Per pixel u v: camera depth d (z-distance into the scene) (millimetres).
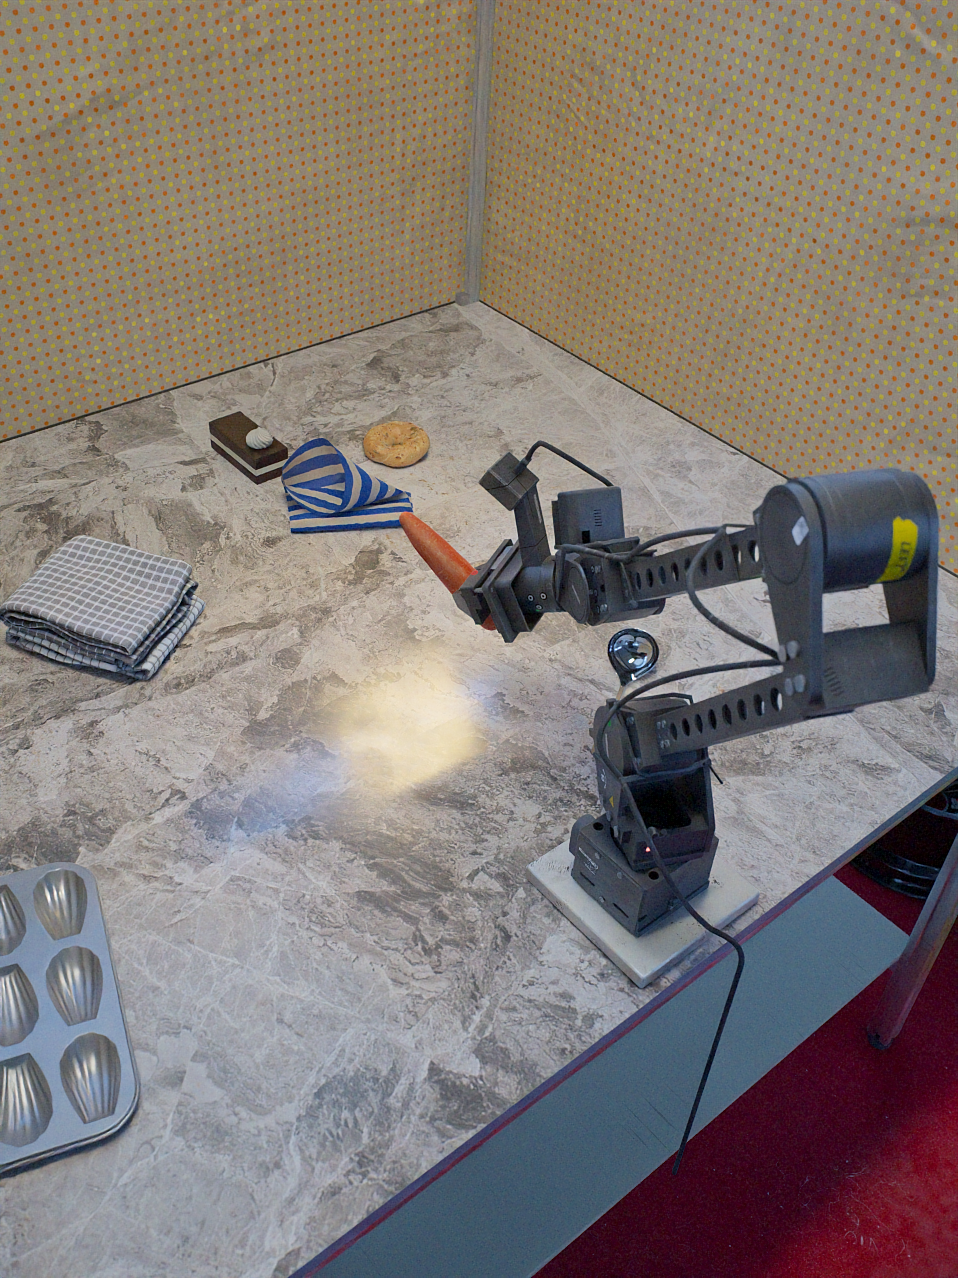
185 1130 956
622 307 1850
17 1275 868
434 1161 947
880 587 1545
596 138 1759
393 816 1213
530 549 1186
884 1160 1843
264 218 1775
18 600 1332
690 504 1667
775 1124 1878
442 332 2020
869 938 1871
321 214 1835
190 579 1401
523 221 1948
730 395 1749
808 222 1536
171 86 1582
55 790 1216
